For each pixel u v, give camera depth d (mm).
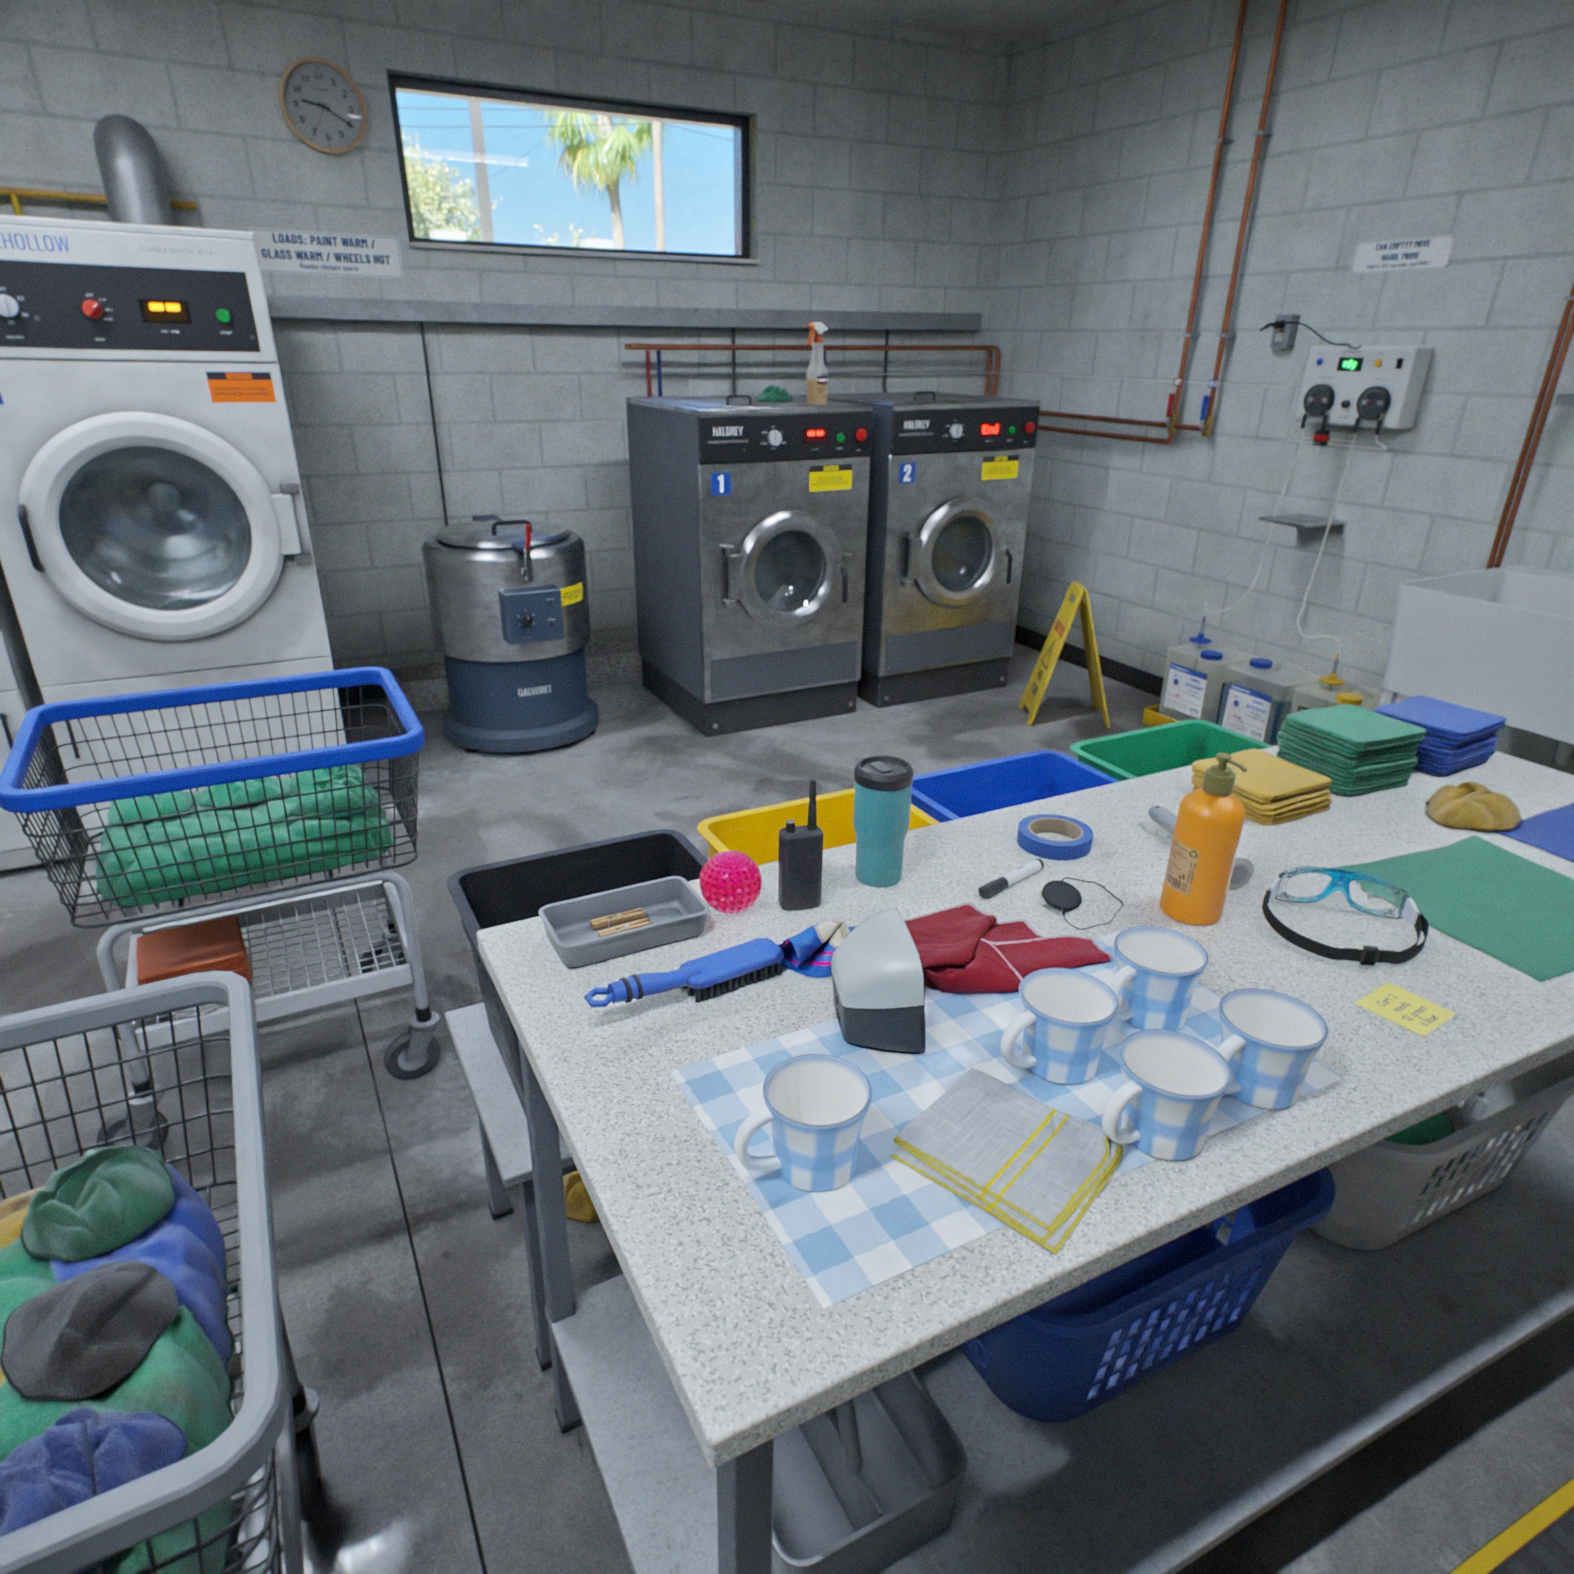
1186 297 4556
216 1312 1156
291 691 2455
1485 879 1510
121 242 2876
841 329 5333
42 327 2864
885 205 5207
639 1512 1336
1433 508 3790
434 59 4157
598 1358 1528
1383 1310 1626
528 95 4417
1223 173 4306
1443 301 3650
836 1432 1321
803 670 4595
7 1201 1220
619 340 4850
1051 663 4603
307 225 4157
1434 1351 1565
